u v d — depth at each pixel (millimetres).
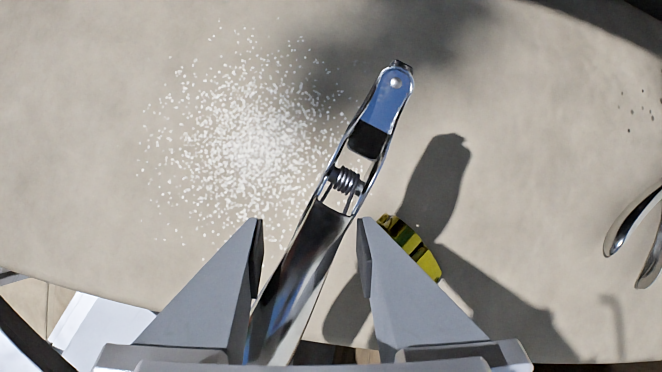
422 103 273
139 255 258
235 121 265
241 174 264
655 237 285
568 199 279
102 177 258
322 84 269
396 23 274
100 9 260
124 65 261
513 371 94
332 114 269
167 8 263
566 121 281
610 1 288
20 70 255
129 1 262
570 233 279
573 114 281
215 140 262
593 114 283
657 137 287
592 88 283
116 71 260
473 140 275
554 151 279
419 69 274
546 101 280
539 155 278
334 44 270
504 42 279
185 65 263
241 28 267
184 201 261
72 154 257
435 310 122
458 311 121
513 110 278
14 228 252
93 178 257
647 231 284
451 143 274
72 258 255
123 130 260
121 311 861
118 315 861
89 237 256
